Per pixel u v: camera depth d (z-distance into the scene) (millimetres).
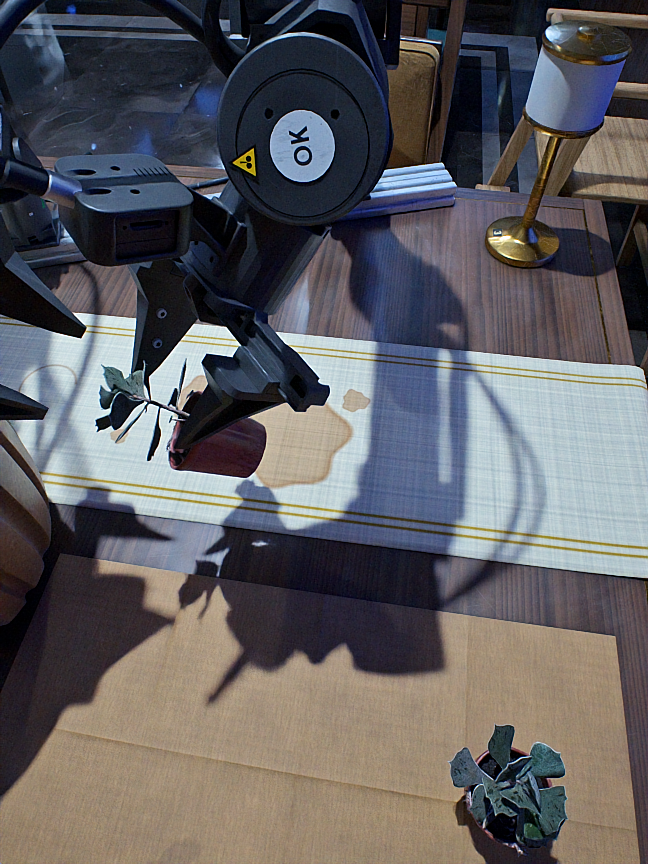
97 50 2751
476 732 401
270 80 186
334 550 484
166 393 581
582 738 397
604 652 430
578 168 1245
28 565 405
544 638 437
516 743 396
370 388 582
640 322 1661
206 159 2173
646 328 1635
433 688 418
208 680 422
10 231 649
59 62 2683
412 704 412
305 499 510
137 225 224
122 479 524
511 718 405
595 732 399
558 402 569
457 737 399
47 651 434
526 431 550
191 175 805
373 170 199
